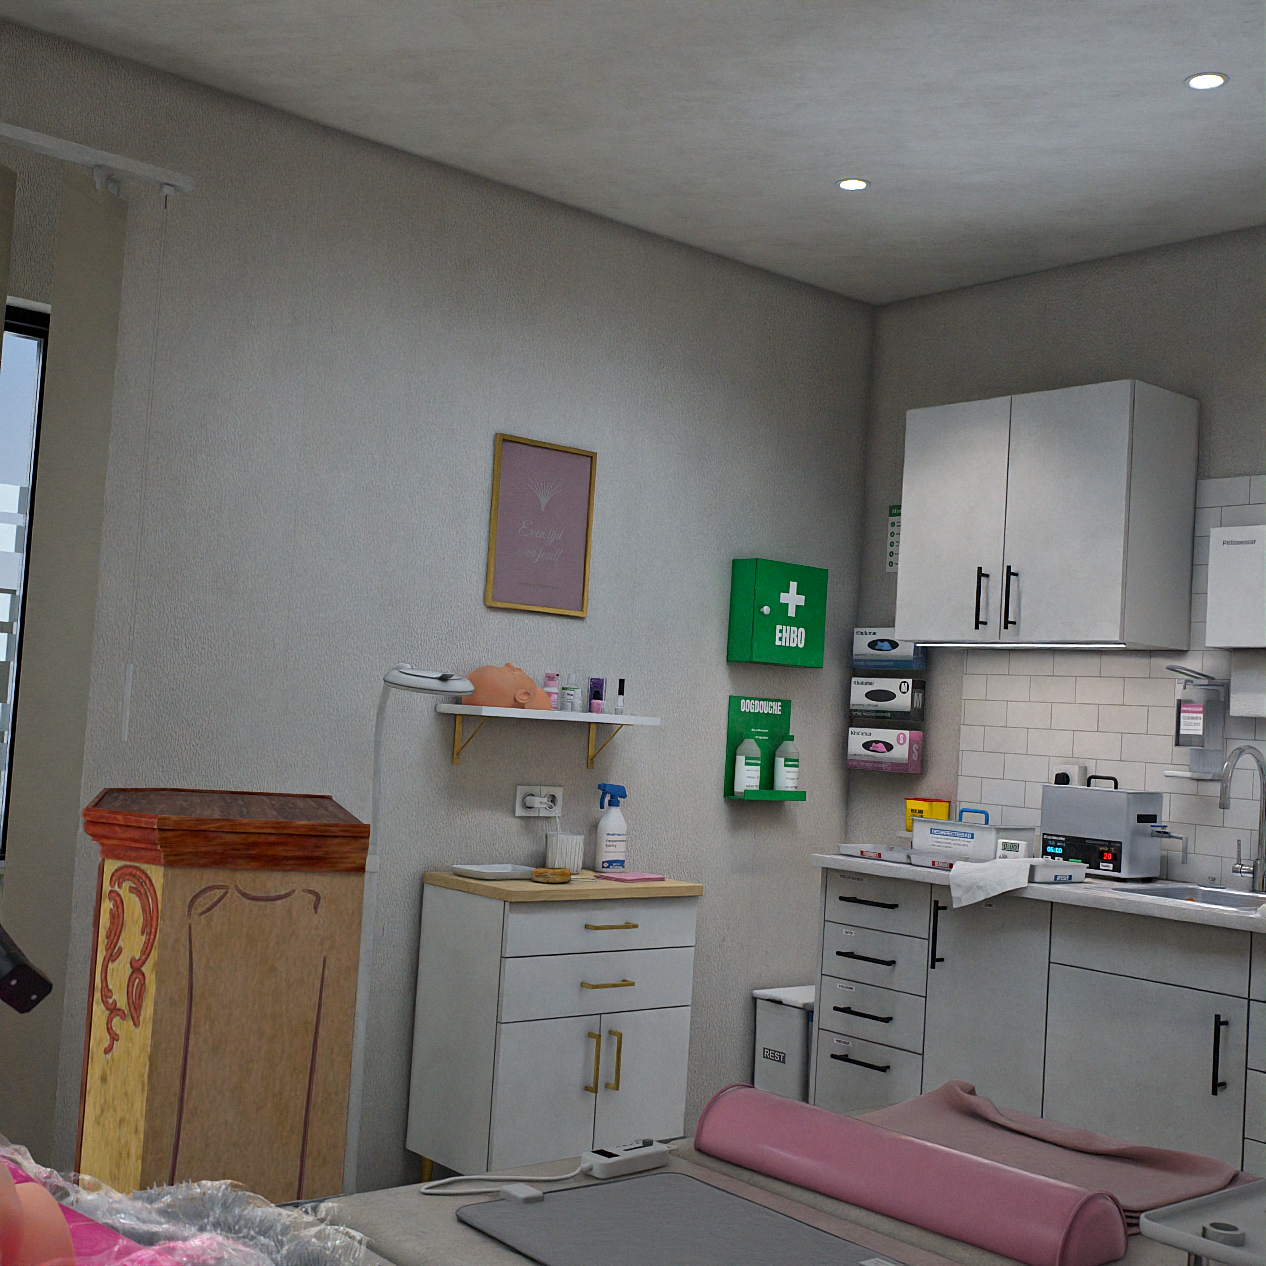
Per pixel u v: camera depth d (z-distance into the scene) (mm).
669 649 4452
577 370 4238
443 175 3960
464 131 3722
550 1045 3704
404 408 3884
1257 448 3994
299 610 3695
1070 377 4440
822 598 4702
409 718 3892
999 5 2920
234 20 3190
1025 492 4125
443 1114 3756
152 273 3463
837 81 3305
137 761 3439
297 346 3693
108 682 3397
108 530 3397
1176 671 3954
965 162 3722
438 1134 3765
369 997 3816
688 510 4501
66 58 3340
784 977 4753
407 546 3889
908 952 3981
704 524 4541
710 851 4554
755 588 4527
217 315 3562
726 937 4595
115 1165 2278
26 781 3085
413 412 3901
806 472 4820
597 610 4282
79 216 3169
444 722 3959
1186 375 4163
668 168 3886
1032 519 4102
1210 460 4090
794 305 4786
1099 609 3926
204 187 3543
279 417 3663
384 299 3847
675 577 4468
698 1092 4522
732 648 4579
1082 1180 2025
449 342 3971
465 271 4003
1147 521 3958
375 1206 1794
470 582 4011
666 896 3923
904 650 4717
